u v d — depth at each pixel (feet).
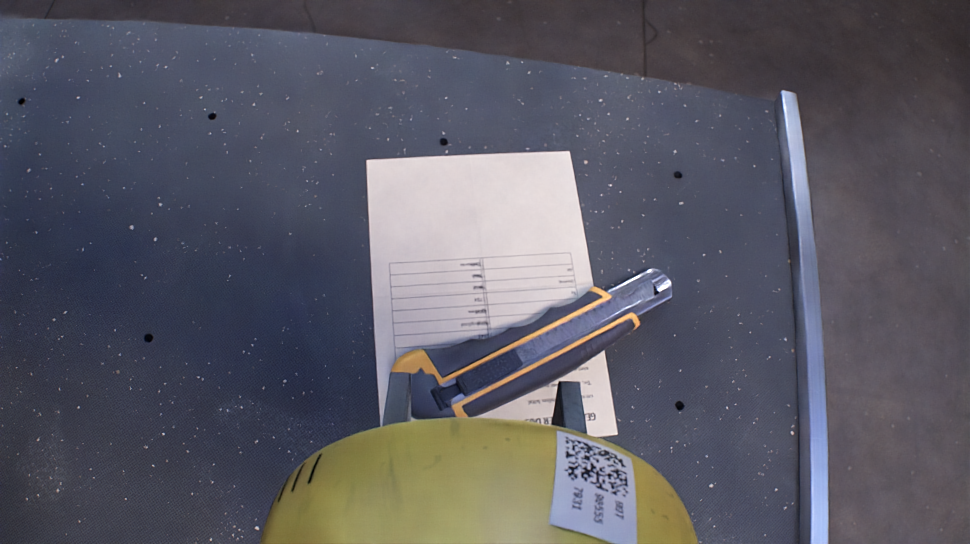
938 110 5.425
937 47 5.743
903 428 4.296
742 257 1.480
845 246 4.789
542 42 5.219
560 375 1.303
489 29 5.223
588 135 1.562
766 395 1.366
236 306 1.340
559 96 1.595
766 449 1.323
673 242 1.479
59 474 1.176
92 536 1.142
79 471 1.184
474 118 1.553
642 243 1.471
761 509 1.276
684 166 1.556
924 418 4.335
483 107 1.566
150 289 1.336
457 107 1.560
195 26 1.592
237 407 1.266
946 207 5.031
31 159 1.421
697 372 1.374
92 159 1.433
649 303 1.371
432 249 1.422
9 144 1.430
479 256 1.425
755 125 1.621
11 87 1.490
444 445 0.364
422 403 1.248
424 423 0.386
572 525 0.325
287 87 1.544
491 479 0.343
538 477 0.347
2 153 1.420
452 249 1.426
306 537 0.333
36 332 1.275
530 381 1.282
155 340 1.299
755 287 1.455
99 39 1.560
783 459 1.317
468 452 0.359
